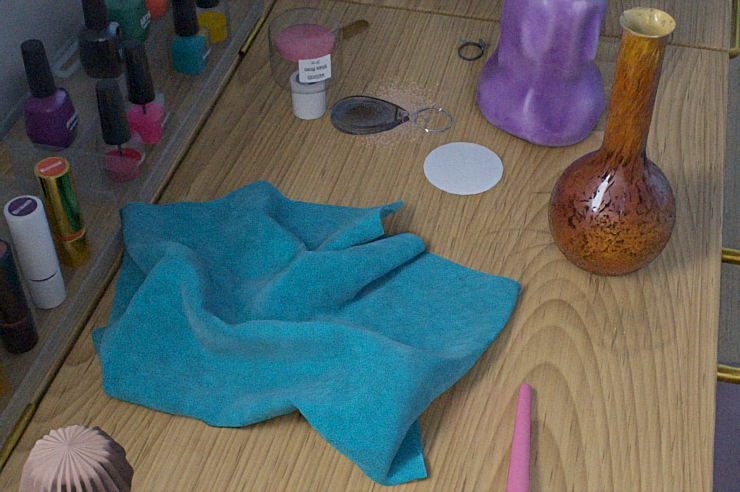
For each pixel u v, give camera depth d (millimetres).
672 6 911
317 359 606
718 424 958
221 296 648
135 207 706
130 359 610
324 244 683
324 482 580
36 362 639
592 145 781
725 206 1874
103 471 376
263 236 683
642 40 580
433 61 856
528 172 760
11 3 848
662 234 652
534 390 624
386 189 748
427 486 578
